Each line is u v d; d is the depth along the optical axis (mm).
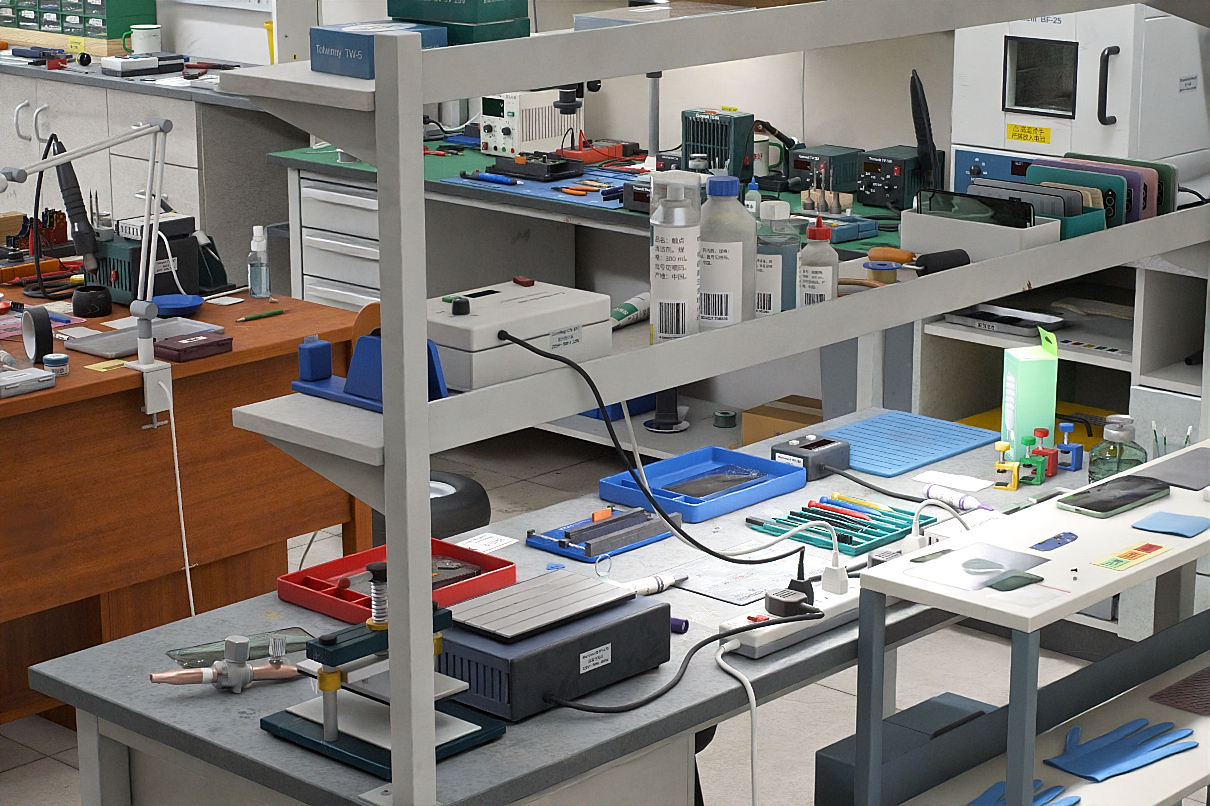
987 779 3010
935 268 2975
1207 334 3356
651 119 5965
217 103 6607
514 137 6115
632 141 6294
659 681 2709
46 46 7572
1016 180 4948
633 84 6256
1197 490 3100
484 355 2461
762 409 5762
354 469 2358
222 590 4717
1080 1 3002
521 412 2422
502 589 2738
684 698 2661
